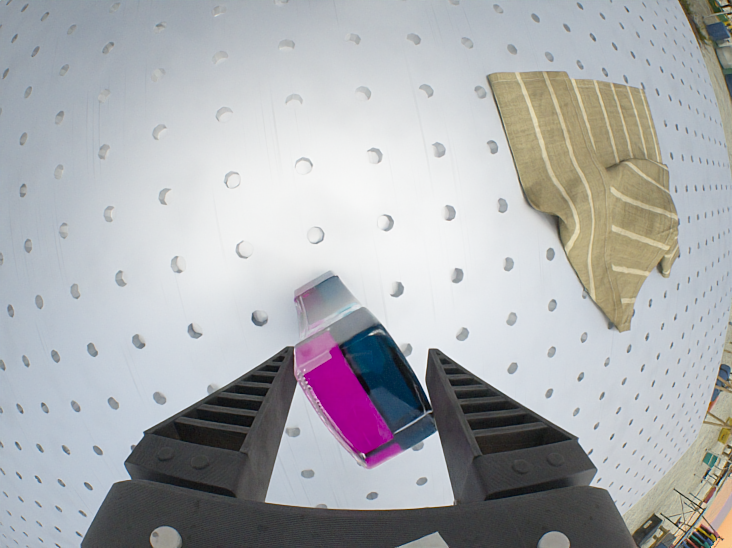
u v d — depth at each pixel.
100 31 0.159
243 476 0.063
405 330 0.255
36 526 0.190
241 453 0.067
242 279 0.223
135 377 0.214
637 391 0.355
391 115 0.228
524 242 0.267
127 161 0.191
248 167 0.213
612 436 0.362
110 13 0.158
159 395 0.230
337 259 0.236
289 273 0.230
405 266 0.247
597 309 0.302
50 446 0.196
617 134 0.279
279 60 0.204
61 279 0.188
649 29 0.283
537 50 0.245
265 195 0.218
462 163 0.245
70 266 0.189
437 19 0.222
